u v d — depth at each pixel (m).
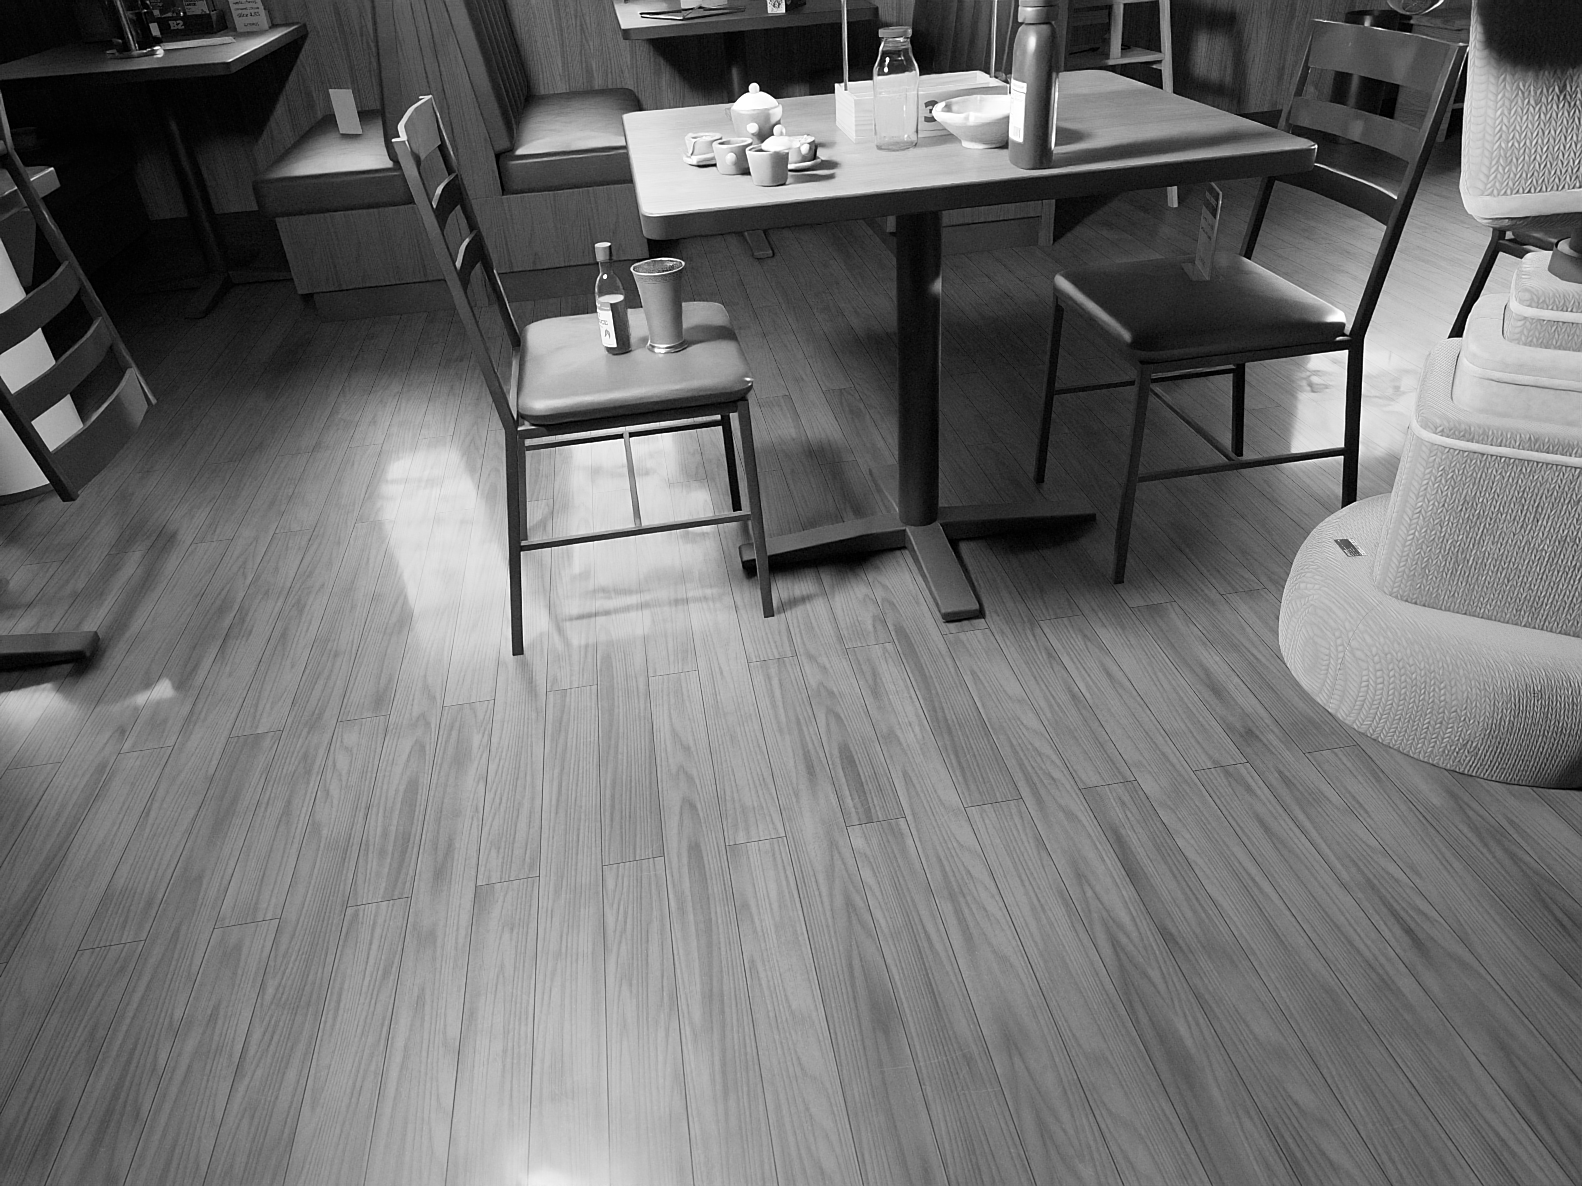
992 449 2.477
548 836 1.547
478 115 3.258
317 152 3.462
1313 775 1.557
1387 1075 1.177
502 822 1.576
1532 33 1.172
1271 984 1.278
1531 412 1.416
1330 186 1.909
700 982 1.327
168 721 1.821
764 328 3.228
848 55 4.405
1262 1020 1.240
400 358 3.199
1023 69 1.417
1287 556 2.035
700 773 1.637
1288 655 1.756
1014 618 1.922
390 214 3.361
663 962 1.355
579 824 1.563
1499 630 1.511
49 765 1.745
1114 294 1.935
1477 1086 1.161
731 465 2.246
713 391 1.738
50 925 1.466
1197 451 2.408
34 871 1.551
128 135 4.158
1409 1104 1.149
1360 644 1.585
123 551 2.321
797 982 1.319
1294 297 1.863
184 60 3.188
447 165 1.853
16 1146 1.204
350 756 1.719
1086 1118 1.156
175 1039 1.305
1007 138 1.648
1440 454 1.462
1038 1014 1.263
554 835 1.548
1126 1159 1.118
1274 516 2.158
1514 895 1.363
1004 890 1.417
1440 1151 1.106
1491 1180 1.080
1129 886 1.411
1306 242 3.597
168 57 3.280
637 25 3.263
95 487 2.592
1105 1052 1.218
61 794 1.685
